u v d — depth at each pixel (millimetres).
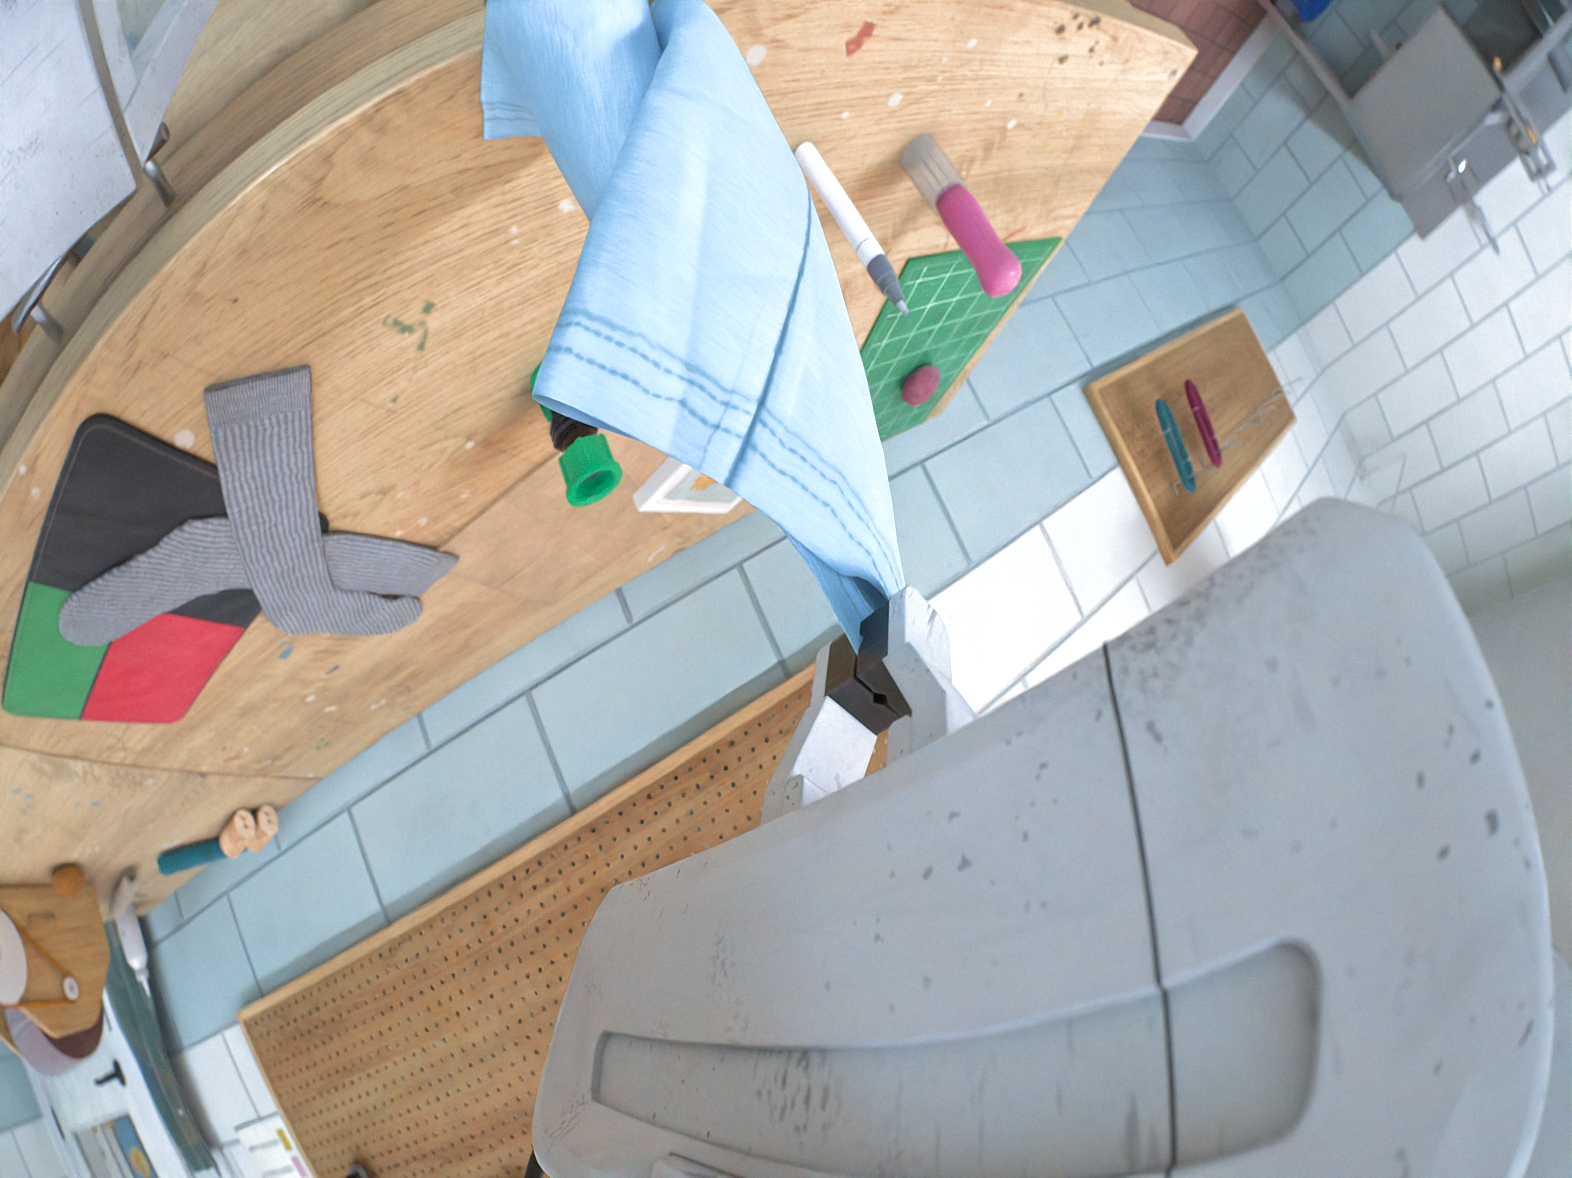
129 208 110
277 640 363
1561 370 569
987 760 72
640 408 115
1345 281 1466
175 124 220
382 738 739
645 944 116
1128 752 55
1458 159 711
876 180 391
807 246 136
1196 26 1223
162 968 463
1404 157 753
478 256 252
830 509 129
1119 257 1394
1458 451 1184
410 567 438
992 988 54
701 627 904
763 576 945
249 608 301
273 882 620
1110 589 1110
